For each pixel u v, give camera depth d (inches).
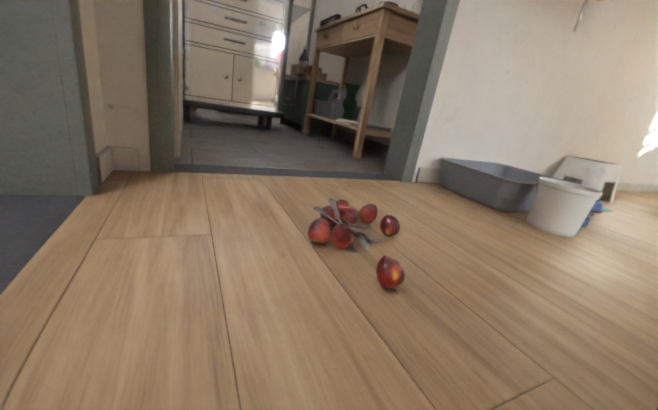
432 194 46.33
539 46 53.48
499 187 42.05
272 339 13.91
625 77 68.89
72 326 12.79
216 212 26.75
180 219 24.25
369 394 11.96
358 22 64.23
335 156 65.27
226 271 18.48
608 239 38.35
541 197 37.37
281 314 15.62
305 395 11.50
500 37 48.99
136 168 33.89
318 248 23.35
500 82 52.86
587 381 14.43
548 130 64.21
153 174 34.03
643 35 65.84
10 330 12.10
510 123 58.16
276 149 62.00
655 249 37.48
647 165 92.90
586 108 67.01
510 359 15.05
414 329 16.11
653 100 78.86
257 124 102.34
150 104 32.10
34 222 20.24
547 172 70.36
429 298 19.15
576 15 54.40
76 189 25.15
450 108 50.33
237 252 20.83
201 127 75.36
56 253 17.41
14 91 21.31
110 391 10.47
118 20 28.79
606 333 18.51
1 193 23.19
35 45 20.86
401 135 51.35
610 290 24.33
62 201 23.91
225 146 56.52
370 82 60.43
